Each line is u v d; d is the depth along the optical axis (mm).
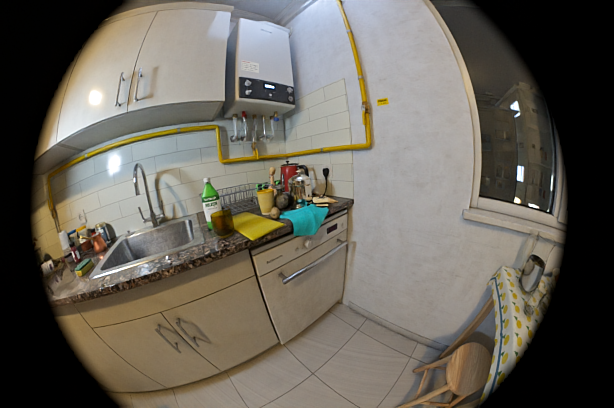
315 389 474
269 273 589
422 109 448
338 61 647
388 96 541
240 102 675
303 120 990
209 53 445
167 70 353
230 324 505
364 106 594
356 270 958
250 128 999
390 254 744
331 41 611
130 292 249
